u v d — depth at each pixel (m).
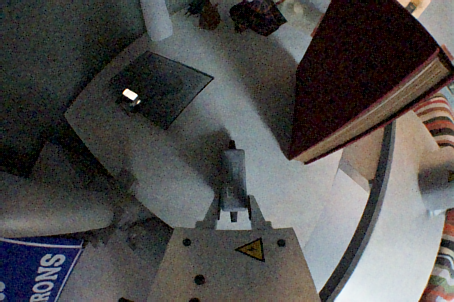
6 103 0.102
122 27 0.280
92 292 0.122
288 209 0.197
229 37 0.307
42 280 0.069
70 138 0.297
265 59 0.288
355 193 0.518
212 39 0.302
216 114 0.238
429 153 0.216
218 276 0.073
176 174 0.204
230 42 0.301
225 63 0.277
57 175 0.181
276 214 0.195
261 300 0.057
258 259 0.084
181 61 0.274
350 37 0.104
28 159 0.183
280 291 0.061
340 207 0.498
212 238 0.102
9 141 0.126
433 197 0.169
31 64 0.128
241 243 0.098
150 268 0.156
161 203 0.190
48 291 0.073
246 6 0.299
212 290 0.063
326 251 0.439
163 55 0.279
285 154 0.224
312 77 0.193
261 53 0.294
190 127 0.229
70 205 0.086
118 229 0.145
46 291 0.069
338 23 0.127
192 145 0.220
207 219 0.136
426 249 0.152
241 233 0.107
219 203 0.165
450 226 0.225
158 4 0.220
